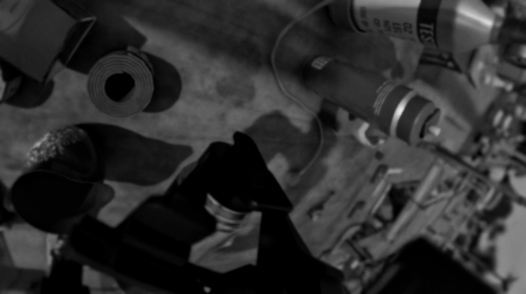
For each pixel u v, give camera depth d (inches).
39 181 8.75
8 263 11.03
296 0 13.26
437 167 142.71
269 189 6.48
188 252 3.38
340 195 25.38
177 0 10.55
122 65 9.00
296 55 14.90
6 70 6.98
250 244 21.75
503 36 6.11
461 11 7.04
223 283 3.45
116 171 12.67
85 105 10.48
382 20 10.74
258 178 6.37
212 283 3.62
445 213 349.03
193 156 14.64
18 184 6.59
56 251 11.75
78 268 11.68
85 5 8.71
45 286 9.62
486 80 59.08
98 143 10.48
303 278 4.79
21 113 8.93
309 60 14.99
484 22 6.59
